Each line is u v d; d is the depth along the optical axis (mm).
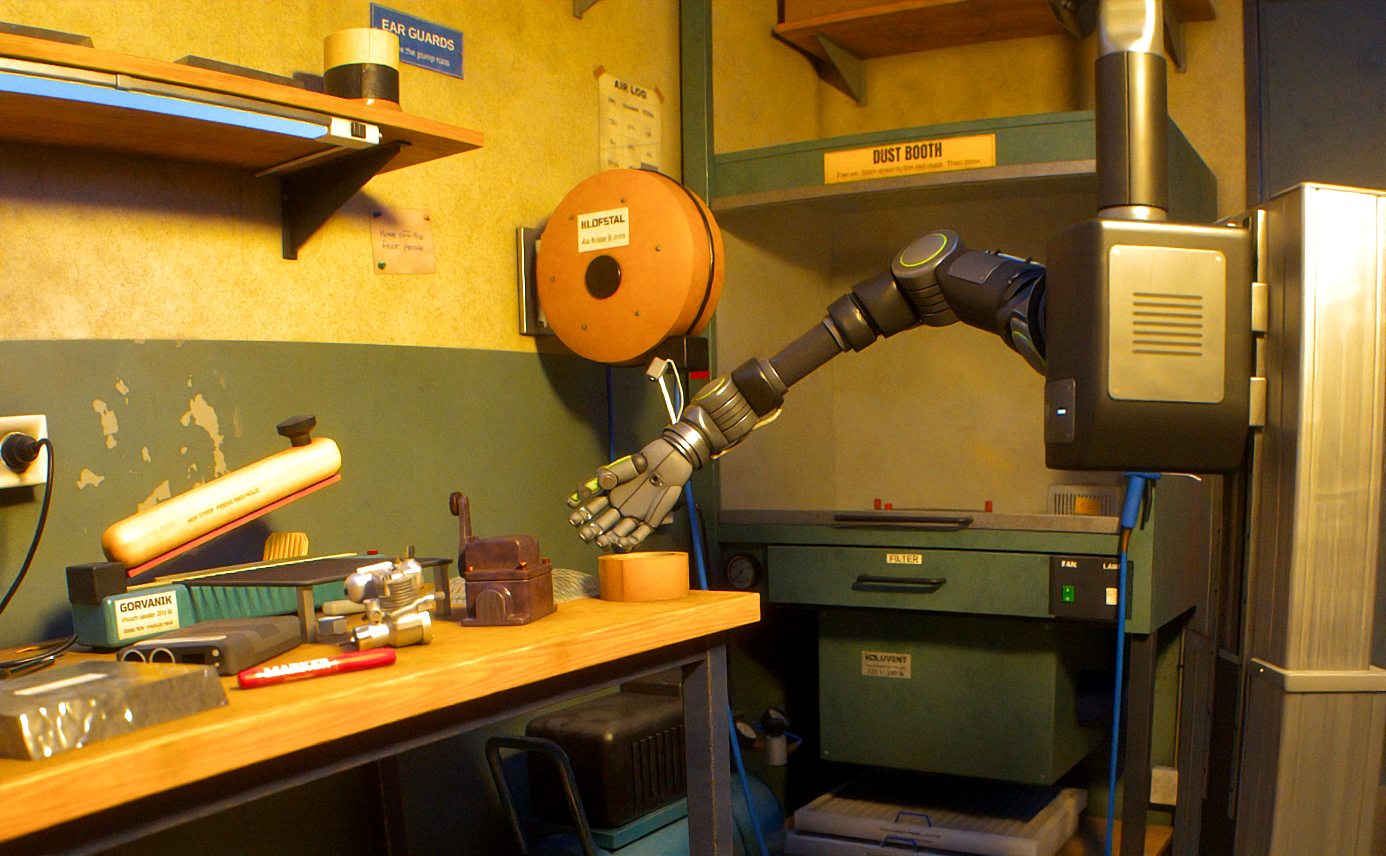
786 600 2377
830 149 2107
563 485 2080
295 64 1419
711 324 2294
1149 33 920
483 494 1904
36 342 1187
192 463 1410
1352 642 997
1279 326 959
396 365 1692
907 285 1322
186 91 1031
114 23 1172
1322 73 2204
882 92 2618
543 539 2054
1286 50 2222
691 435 1389
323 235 1527
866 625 2465
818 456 2845
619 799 1861
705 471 2383
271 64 1385
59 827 700
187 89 1032
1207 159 2340
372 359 1649
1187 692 1237
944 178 2005
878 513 2243
